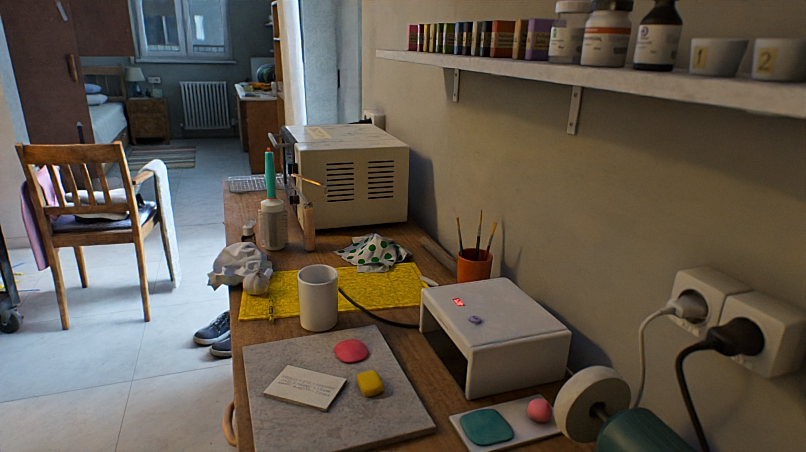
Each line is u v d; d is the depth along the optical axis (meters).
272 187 1.189
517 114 0.952
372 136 1.452
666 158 0.639
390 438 0.651
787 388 0.521
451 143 1.240
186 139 6.570
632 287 0.714
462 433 0.668
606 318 0.770
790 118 0.495
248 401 0.723
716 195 0.578
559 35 0.609
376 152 1.318
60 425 1.757
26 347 2.181
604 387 0.600
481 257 1.049
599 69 0.507
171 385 1.974
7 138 2.946
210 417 1.816
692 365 0.630
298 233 1.348
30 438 1.697
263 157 4.987
